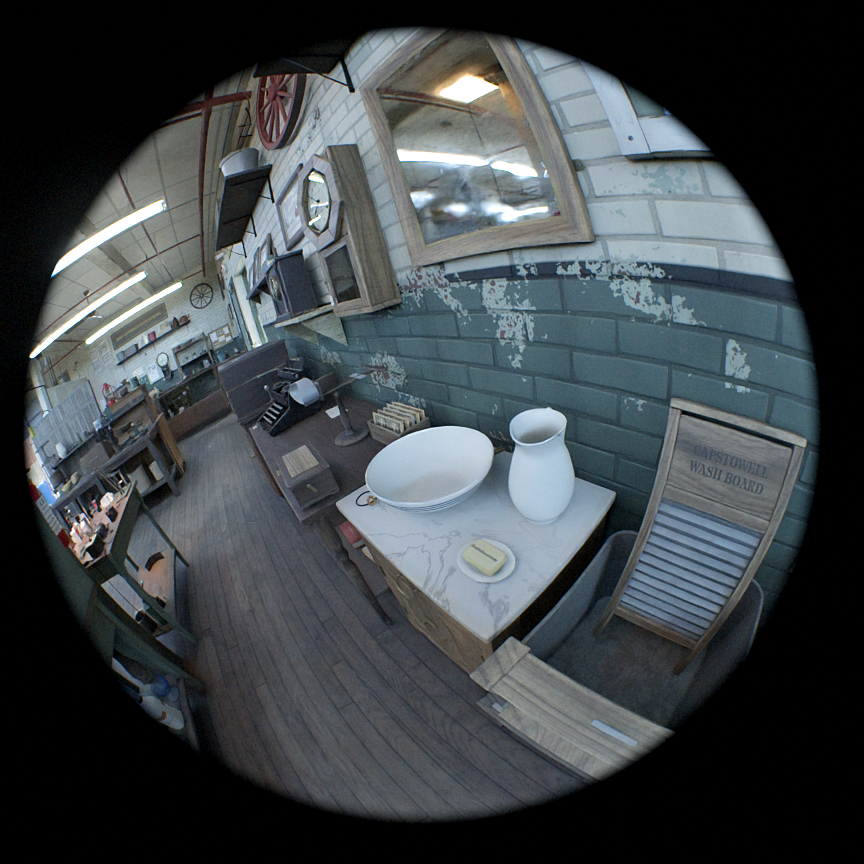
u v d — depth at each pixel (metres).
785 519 0.262
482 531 0.668
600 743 0.144
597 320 0.525
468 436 0.868
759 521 0.278
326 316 1.362
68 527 1.749
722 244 0.245
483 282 0.710
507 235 0.559
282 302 1.420
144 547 2.020
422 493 0.825
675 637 0.398
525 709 0.217
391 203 0.789
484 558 0.556
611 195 0.358
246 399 1.799
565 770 0.437
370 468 0.824
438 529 0.708
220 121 1.272
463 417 1.031
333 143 0.798
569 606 0.538
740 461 0.321
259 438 1.497
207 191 2.475
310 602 1.408
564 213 0.439
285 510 2.197
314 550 1.767
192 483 3.012
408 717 0.793
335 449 1.180
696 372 0.393
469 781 0.496
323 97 0.667
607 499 0.628
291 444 1.325
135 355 5.078
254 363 1.780
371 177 0.778
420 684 0.928
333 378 1.130
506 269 0.635
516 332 0.707
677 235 0.304
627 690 0.412
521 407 0.809
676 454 0.436
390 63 0.401
